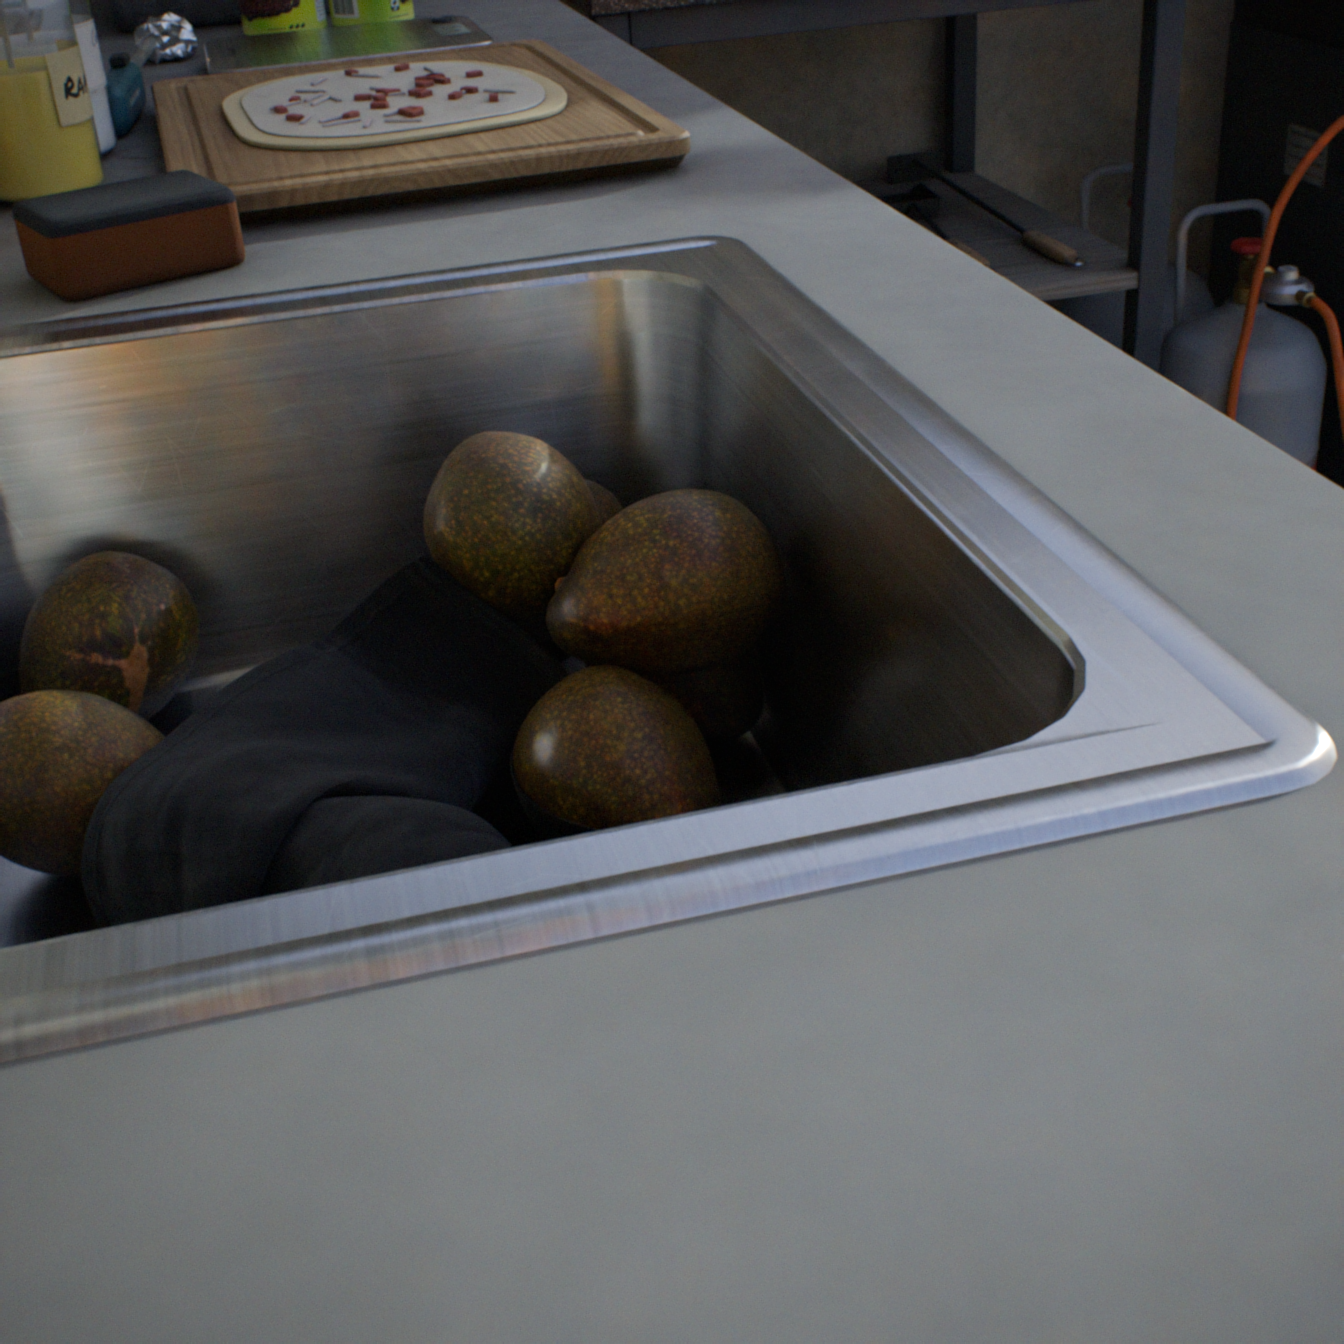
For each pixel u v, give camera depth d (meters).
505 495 0.695
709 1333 0.285
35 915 0.693
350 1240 0.307
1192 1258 0.292
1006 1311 0.285
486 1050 0.349
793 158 1.021
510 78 1.153
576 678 0.682
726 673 0.750
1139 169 2.058
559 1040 0.350
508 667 0.745
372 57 1.298
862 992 0.357
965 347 0.707
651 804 0.653
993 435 0.621
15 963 0.379
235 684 0.689
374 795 0.620
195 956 0.378
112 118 1.190
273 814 0.588
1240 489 0.567
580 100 1.101
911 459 0.600
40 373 0.781
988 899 0.382
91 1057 0.354
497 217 0.941
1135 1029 0.343
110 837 0.620
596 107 1.078
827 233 0.872
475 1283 0.297
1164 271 2.108
